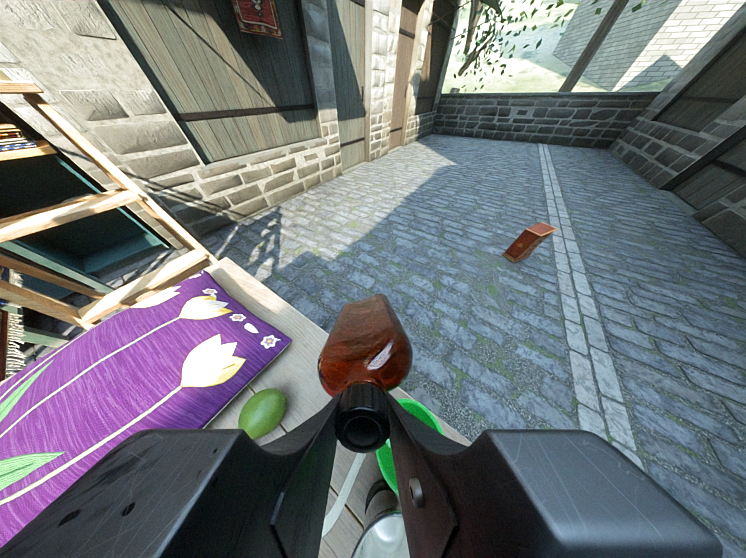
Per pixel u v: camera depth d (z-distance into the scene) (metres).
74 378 0.230
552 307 1.187
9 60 0.834
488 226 1.901
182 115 1.377
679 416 0.790
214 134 1.584
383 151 3.920
